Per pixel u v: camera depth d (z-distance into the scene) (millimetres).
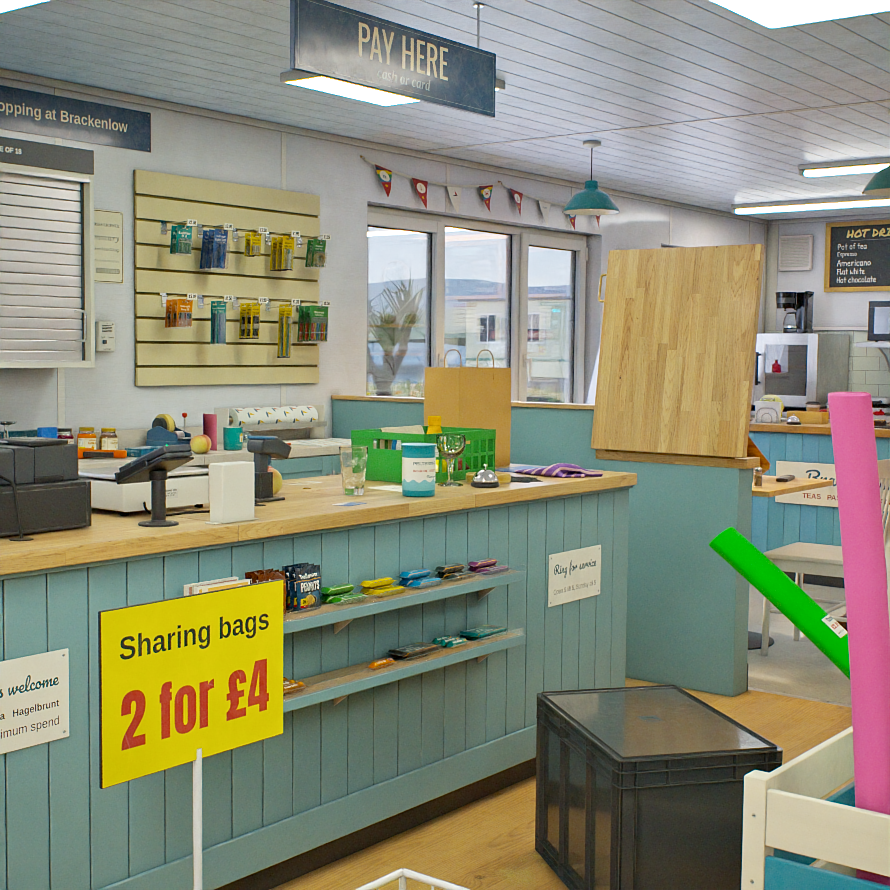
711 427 5097
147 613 1122
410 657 3416
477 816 3776
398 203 6744
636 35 4311
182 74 4996
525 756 3990
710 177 7741
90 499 2903
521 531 3929
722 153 6823
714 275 5147
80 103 5207
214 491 3008
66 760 2694
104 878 2785
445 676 3675
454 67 3857
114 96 5322
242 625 1210
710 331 5136
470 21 4151
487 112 3993
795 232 10019
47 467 2847
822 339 9382
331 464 5760
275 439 3476
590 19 4110
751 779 2193
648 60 4676
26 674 2604
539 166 7358
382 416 6239
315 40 3403
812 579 7663
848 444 1999
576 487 4102
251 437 3472
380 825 3569
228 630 1196
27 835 2630
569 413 5598
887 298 9615
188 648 1160
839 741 2482
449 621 3676
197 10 4055
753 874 2200
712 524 5137
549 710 3412
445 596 3450
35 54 4681
